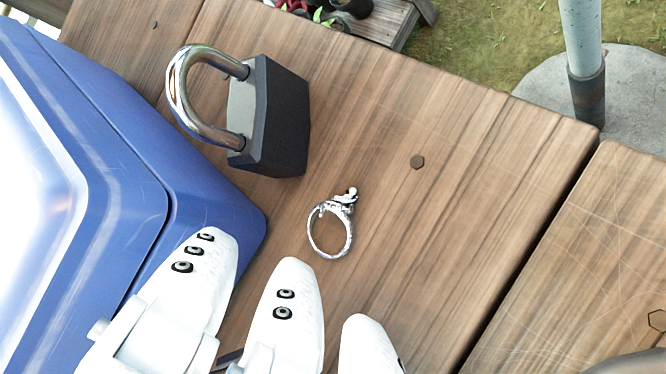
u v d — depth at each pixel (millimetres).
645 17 871
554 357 111
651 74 796
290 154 157
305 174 166
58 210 104
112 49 263
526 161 124
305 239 161
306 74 175
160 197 119
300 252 161
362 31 1087
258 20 196
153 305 62
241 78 150
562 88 872
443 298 130
